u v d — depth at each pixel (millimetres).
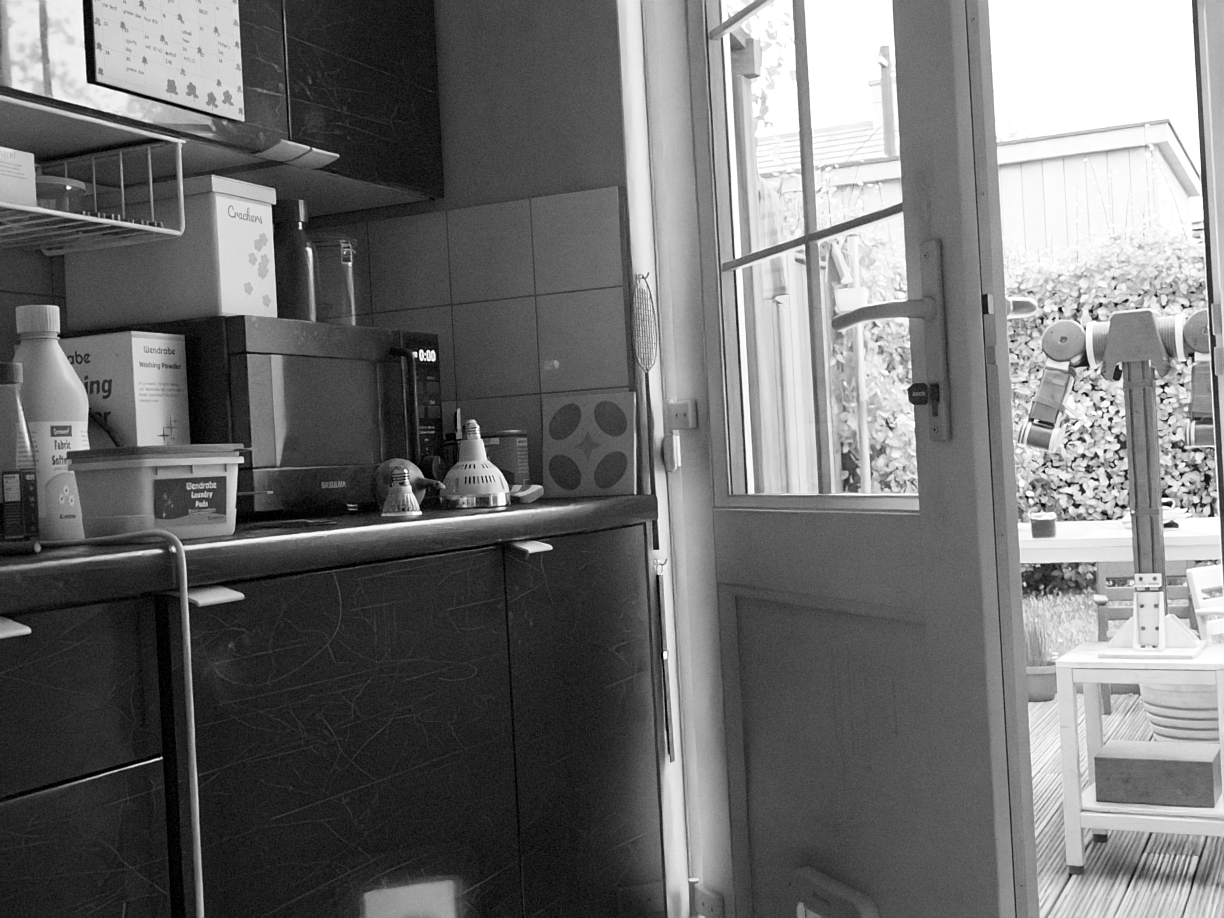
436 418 2259
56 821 1232
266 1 2045
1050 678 5530
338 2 2196
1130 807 3293
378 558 1629
